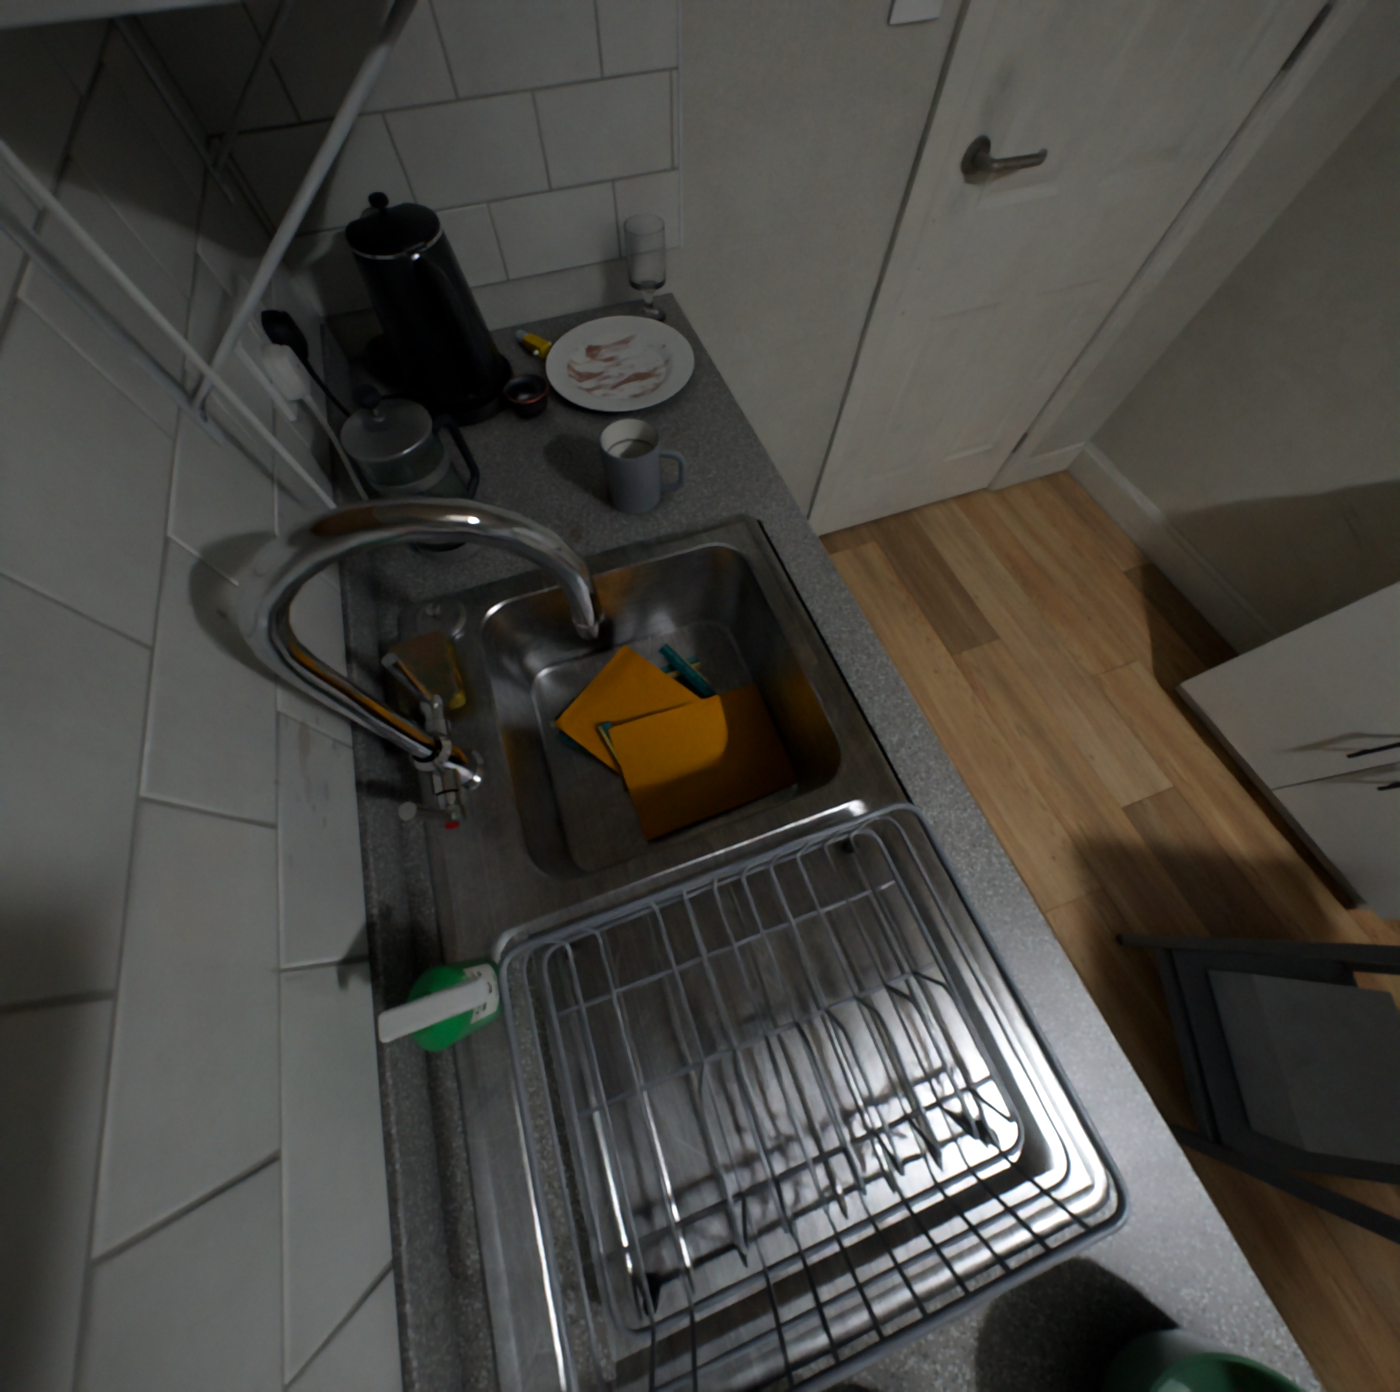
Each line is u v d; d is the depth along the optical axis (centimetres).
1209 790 144.2
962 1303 29.7
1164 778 145.7
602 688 73.3
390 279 62.5
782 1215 33.0
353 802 47.2
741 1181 41.3
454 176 71.8
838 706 58.2
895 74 78.8
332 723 48.0
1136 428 171.5
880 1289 38.2
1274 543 147.1
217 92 59.2
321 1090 33.2
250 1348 24.3
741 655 80.4
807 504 164.8
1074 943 128.1
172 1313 21.8
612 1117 43.1
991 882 50.4
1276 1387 32.7
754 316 104.7
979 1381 36.3
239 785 34.6
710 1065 44.6
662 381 81.8
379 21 58.7
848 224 95.4
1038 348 139.6
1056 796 143.8
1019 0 76.3
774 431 133.4
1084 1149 41.4
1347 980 111.4
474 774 54.0
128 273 39.9
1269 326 134.7
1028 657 162.6
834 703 58.4
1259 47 92.8
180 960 26.9
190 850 29.5
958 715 154.4
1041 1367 36.6
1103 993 123.5
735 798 69.4
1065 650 163.6
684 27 67.4
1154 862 136.1
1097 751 149.3
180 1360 21.6
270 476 51.1
